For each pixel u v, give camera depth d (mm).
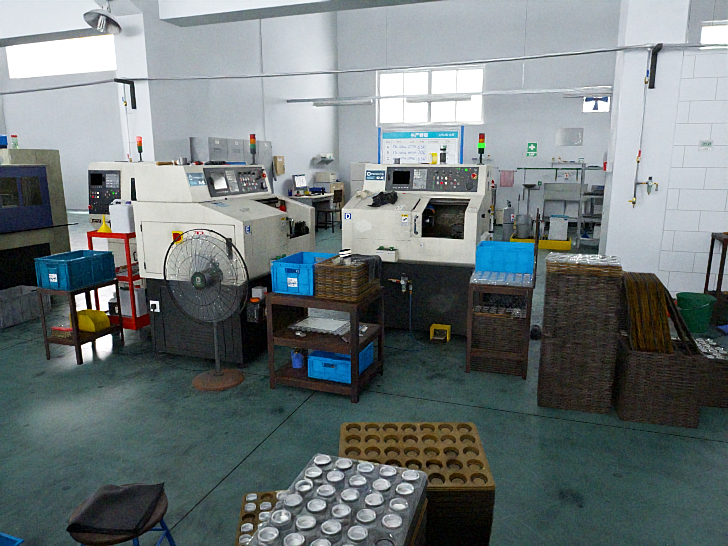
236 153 8159
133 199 5656
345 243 4413
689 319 4492
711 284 5012
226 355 3744
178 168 3561
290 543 1002
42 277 3750
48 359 3884
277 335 3339
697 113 4761
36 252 5407
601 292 2983
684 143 4844
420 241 4197
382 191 4476
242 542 1675
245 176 4221
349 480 1184
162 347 3924
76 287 3736
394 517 1067
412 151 8197
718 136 4745
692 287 5072
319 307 3147
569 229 11446
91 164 5620
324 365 3510
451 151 8003
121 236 4024
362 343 3216
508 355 3547
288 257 3467
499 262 3787
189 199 3584
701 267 5011
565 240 8801
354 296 3114
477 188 4380
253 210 3783
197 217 3545
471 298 3540
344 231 4393
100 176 5561
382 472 1232
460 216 4630
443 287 4297
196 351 3825
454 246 4116
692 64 4695
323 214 11555
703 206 4900
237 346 3695
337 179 12466
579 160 11417
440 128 7999
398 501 1119
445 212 4666
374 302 4526
